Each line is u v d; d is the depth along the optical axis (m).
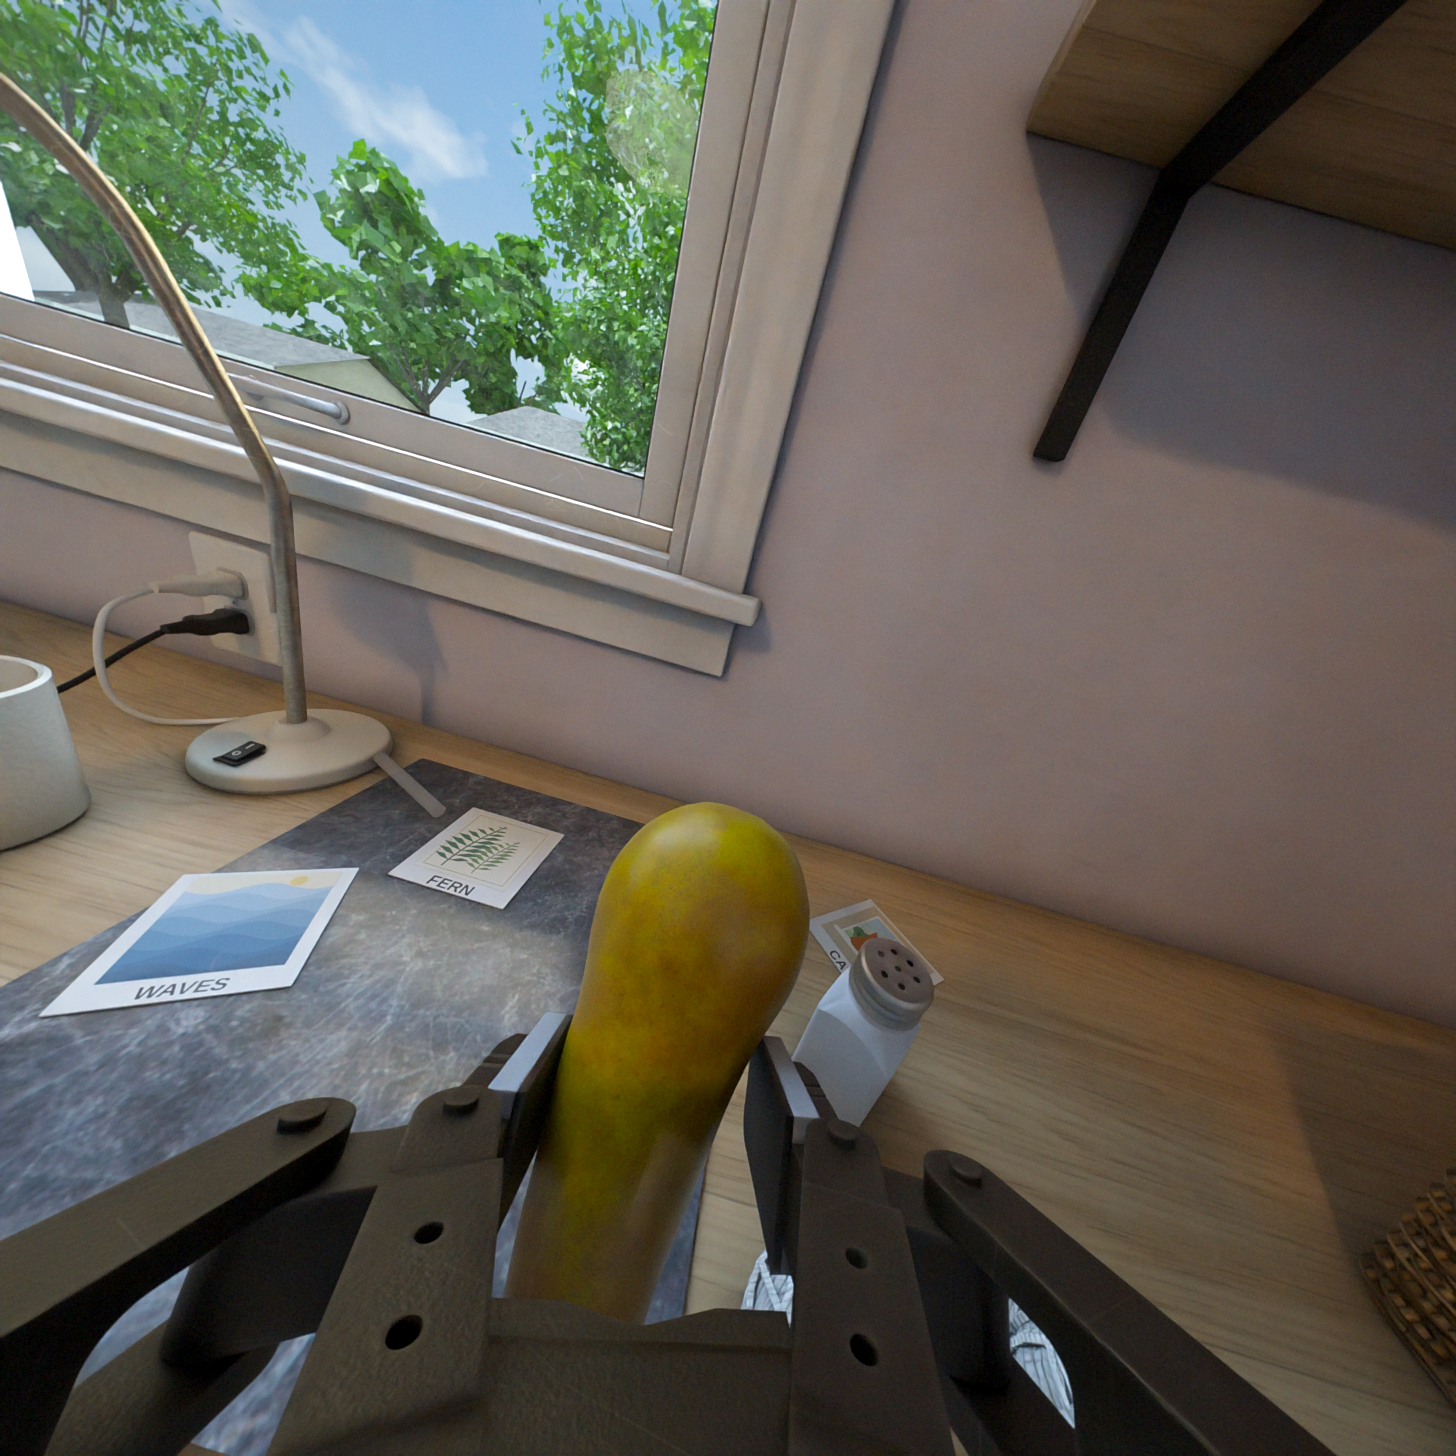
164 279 0.245
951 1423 0.056
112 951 0.217
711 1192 0.198
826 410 0.332
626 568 0.354
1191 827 0.419
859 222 0.293
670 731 0.446
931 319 0.306
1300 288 0.280
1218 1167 0.268
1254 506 0.323
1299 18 0.192
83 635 0.458
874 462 0.341
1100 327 0.289
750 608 0.353
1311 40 0.187
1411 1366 0.207
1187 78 0.222
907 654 0.391
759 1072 0.100
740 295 0.307
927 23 0.258
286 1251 0.052
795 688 0.414
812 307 0.300
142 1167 0.162
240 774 0.325
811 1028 0.238
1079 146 0.269
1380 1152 0.307
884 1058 0.212
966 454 0.332
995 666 0.386
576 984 0.263
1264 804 0.403
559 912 0.305
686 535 0.376
